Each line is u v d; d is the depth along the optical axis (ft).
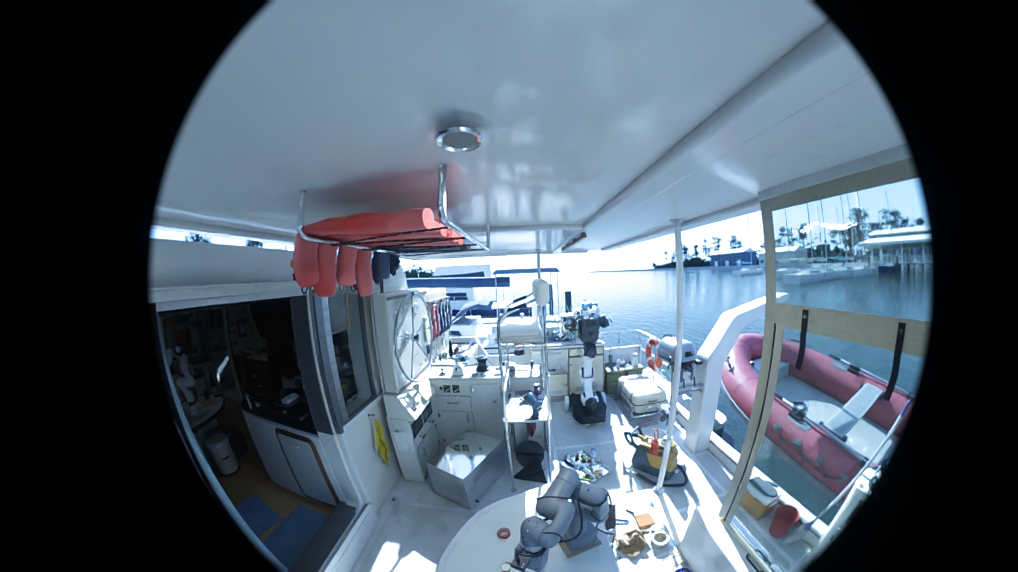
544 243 7.420
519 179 2.256
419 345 7.509
